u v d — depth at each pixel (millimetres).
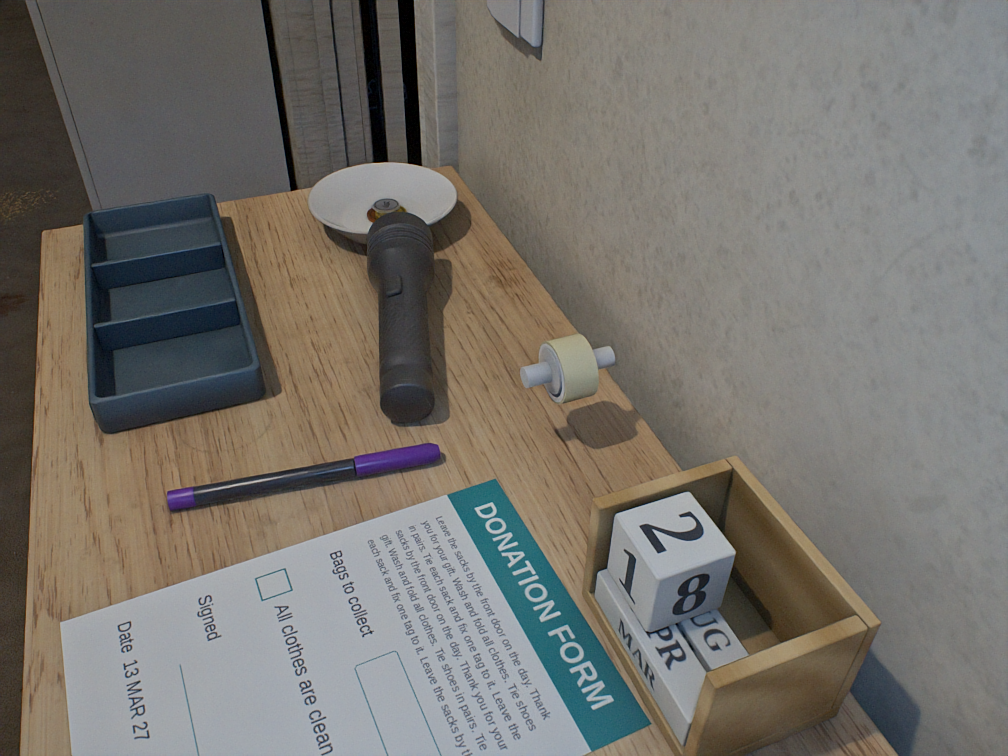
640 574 340
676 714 329
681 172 433
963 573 314
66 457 460
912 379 316
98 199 1844
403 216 571
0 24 3438
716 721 306
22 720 347
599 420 486
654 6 423
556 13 526
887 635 362
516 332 549
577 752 337
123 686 357
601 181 520
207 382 475
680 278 457
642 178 472
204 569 404
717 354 439
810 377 372
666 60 423
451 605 389
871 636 313
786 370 387
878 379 333
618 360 554
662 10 417
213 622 381
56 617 383
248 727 344
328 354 530
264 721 346
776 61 348
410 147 2605
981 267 277
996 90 258
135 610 386
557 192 586
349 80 1686
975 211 274
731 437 444
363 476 451
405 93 2912
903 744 368
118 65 1701
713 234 418
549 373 440
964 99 269
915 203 297
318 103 1691
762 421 414
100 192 1835
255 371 483
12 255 2115
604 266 542
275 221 655
